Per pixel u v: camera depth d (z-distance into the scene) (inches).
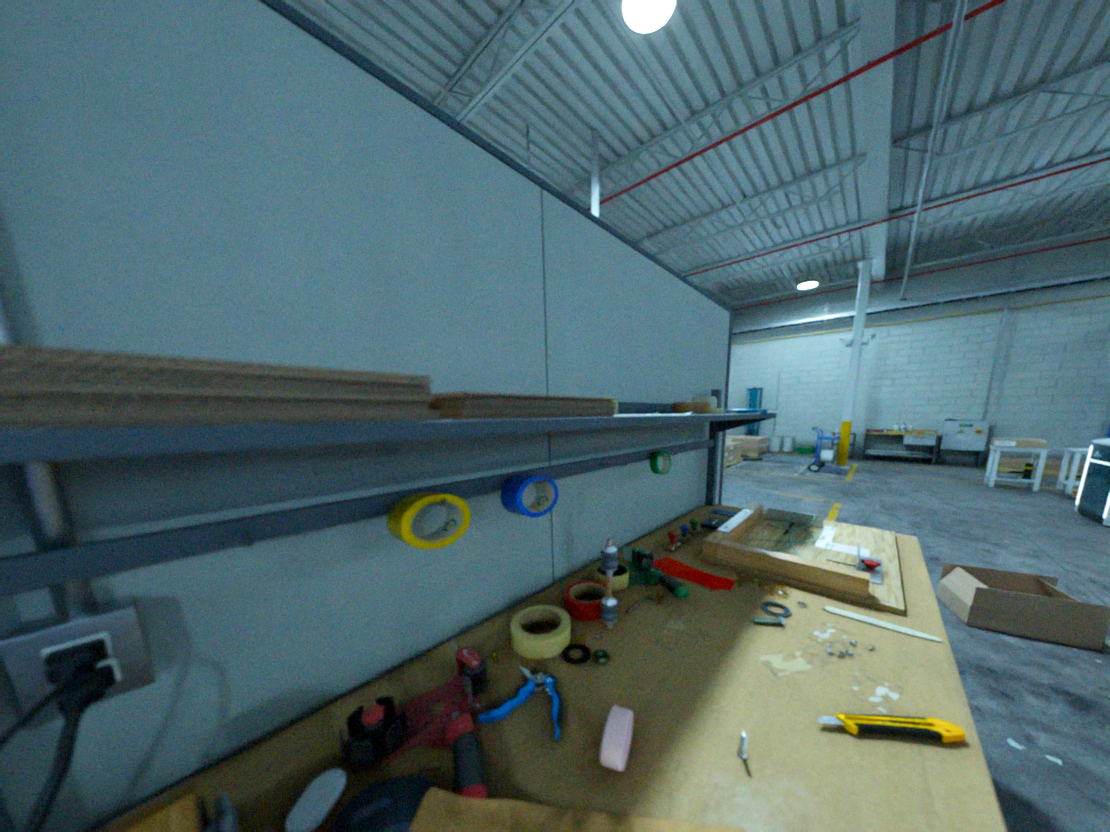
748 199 191.13
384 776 15.96
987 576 75.54
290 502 18.26
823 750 17.05
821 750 17.05
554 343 31.45
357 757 16.10
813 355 335.77
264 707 18.36
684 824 13.97
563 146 153.68
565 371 32.93
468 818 13.56
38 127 11.92
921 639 25.28
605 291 36.17
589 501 38.00
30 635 11.77
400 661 23.73
